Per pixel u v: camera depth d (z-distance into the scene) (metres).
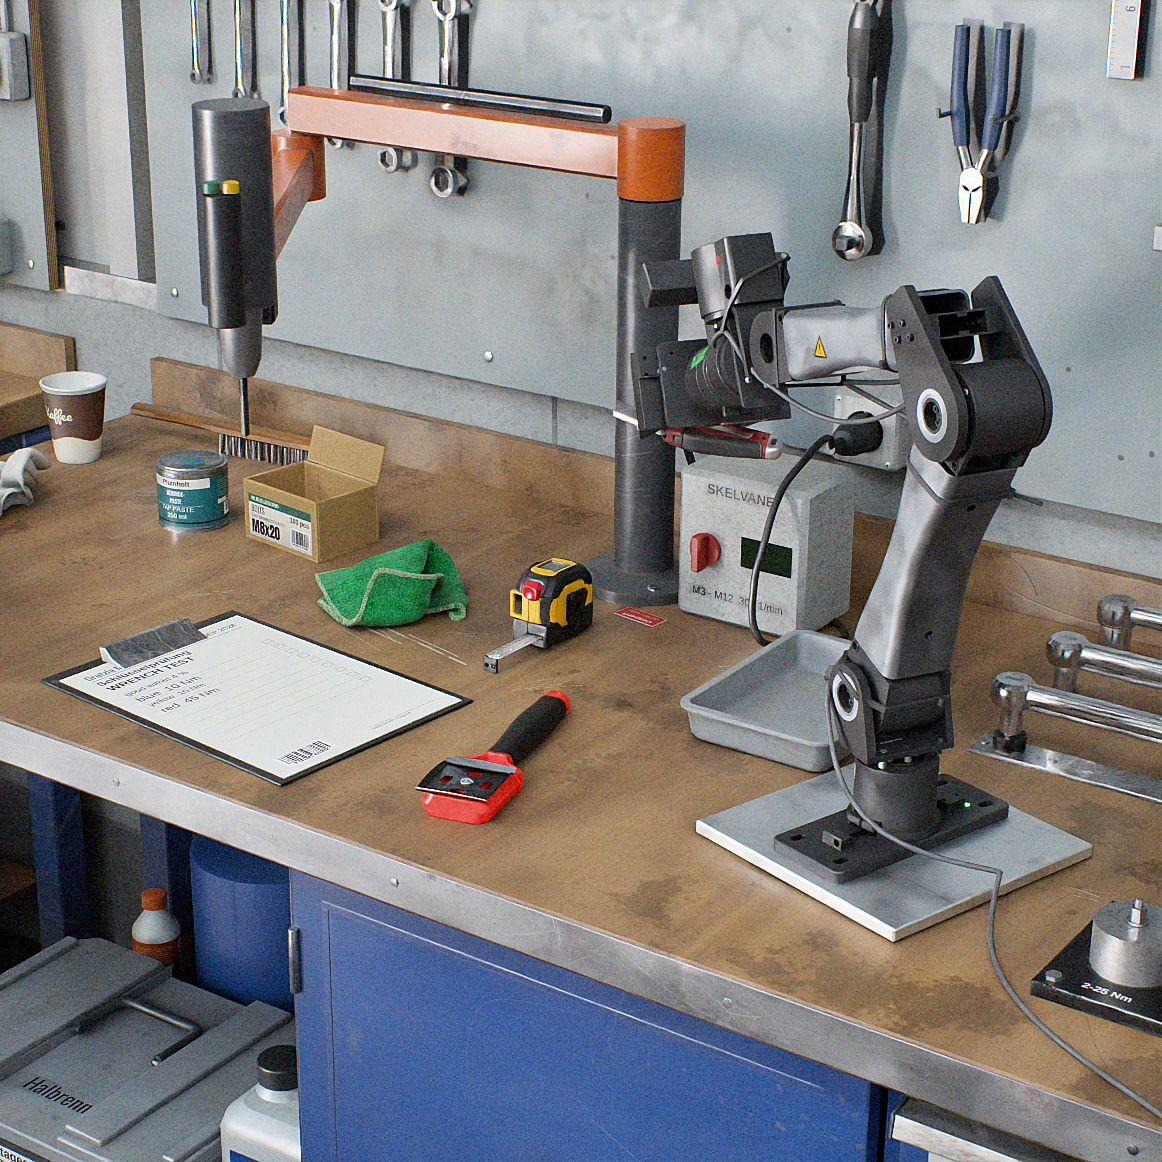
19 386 2.967
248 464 2.679
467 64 2.461
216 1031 2.544
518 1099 1.829
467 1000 1.830
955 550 1.678
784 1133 1.679
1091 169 2.094
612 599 2.282
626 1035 1.742
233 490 2.593
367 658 2.150
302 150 2.401
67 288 2.949
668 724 2.019
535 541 2.446
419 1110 1.900
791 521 2.151
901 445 2.237
